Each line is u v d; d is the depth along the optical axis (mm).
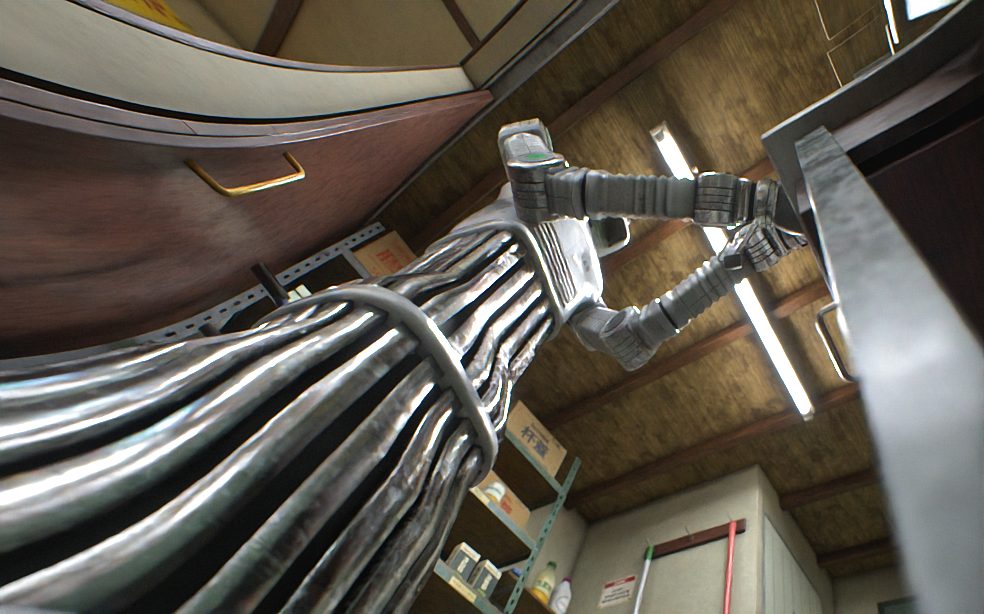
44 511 297
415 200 2069
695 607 2099
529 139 955
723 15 1539
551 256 986
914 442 128
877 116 476
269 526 358
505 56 1521
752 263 902
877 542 2755
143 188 801
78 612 280
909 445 129
